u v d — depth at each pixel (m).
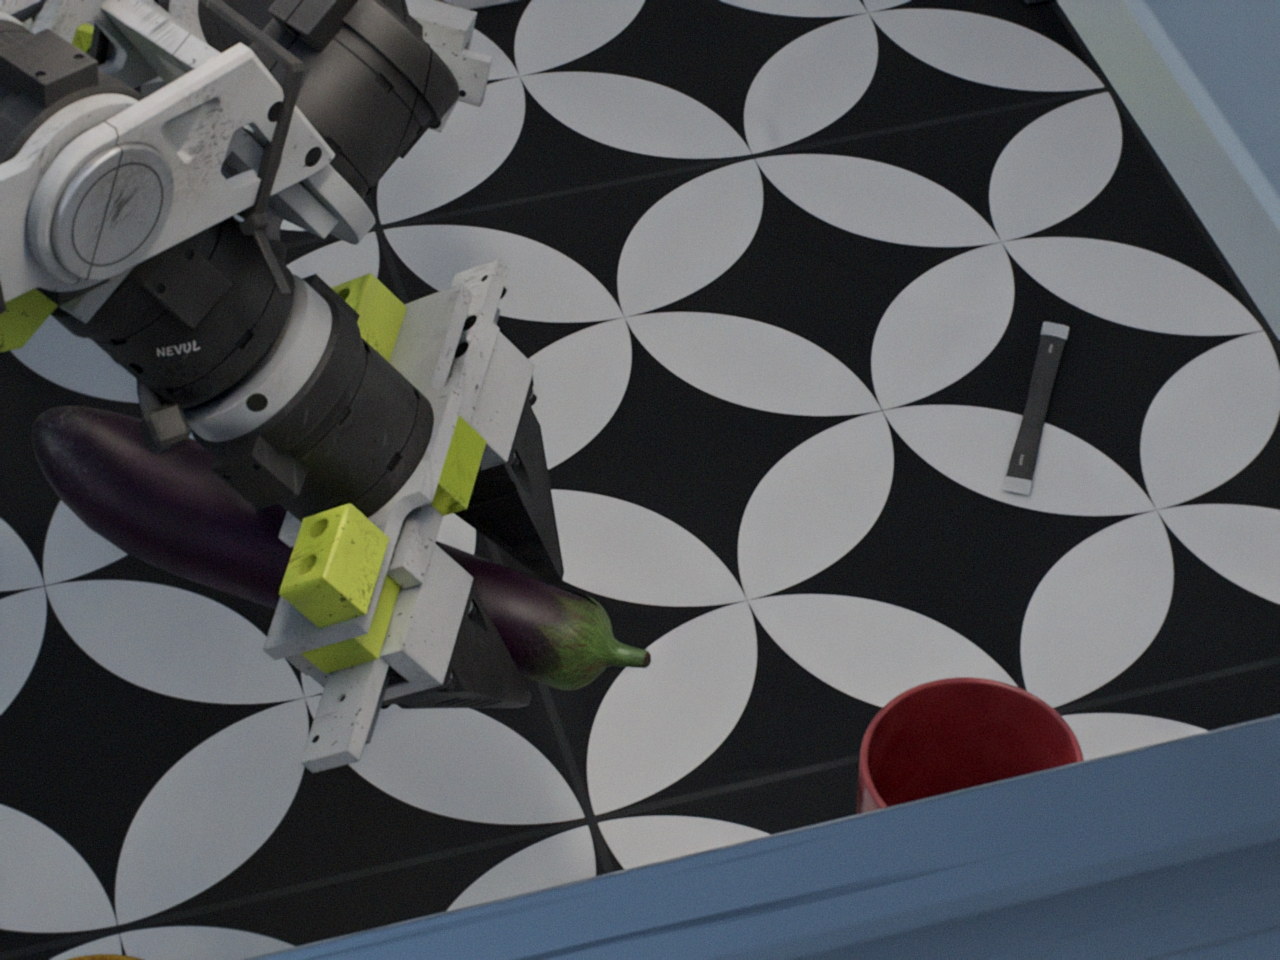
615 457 1.364
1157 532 1.329
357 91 0.930
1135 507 1.340
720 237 1.470
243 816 1.222
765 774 1.235
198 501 1.048
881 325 1.425
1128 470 1.357
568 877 1.199
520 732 1.252
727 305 1.436
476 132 1.528
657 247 1.465
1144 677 1.270
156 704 1.263
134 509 1.047
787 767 1.238
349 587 0.940
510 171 1.506
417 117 0.947
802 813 1.221
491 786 1.232
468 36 1.235
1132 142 1.520
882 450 1.366
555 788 1.231
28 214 0.836
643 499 1.346
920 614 1.296
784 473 1.357
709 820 1.219
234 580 1.051
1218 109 0.363
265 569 1.046
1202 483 1.351
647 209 1.485
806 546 1.325
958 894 0.301
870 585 1.308
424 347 1.017
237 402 0.941
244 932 1.181
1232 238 0.363
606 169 1.507
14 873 1.202
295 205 0.929
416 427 0.977
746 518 1.337
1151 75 0.377
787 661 1.278
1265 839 0.307
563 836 1.213
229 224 0.933
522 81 1.557
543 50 1.575
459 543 1.327
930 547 1.324
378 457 0.966
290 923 1.184
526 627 1.036
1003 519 1.336
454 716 1.258
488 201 1.490
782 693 1.266
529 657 1.038
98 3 0.909
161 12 1.078
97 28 0.925
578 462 1.362
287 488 0.952
